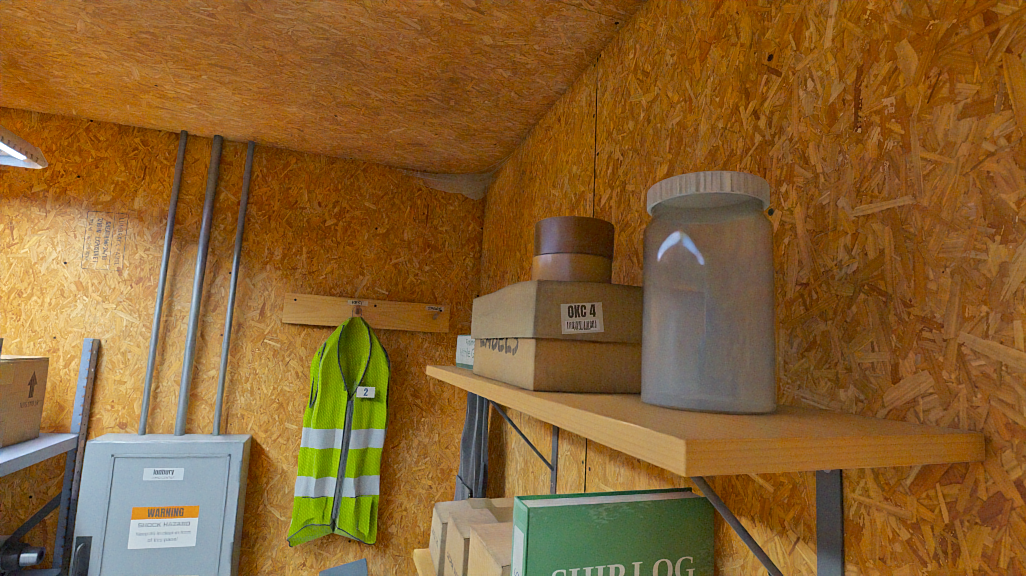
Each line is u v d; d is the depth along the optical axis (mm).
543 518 481
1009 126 332
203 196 1441
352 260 1557
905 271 391
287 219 1509
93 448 1197
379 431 1449
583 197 971
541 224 661
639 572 507
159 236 1394
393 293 1587
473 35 923
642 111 792
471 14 865
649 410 380
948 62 372
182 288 1399
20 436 1130
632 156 809
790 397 483
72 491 1237
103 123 1378
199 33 952
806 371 469
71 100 1255
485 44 949
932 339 368
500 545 640
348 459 1405
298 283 1500
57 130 1341
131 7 880
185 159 1436
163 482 1236
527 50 962
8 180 1293
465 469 1289
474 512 851
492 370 659
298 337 1483
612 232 664
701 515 538
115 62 1066
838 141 457
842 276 442
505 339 612
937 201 372
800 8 511
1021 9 329
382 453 1524
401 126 1329
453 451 1593
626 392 531
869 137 429
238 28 932
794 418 370
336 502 1385
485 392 605
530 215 1257
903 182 398
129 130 1398
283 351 1466
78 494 1270
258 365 1440
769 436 274
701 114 651
